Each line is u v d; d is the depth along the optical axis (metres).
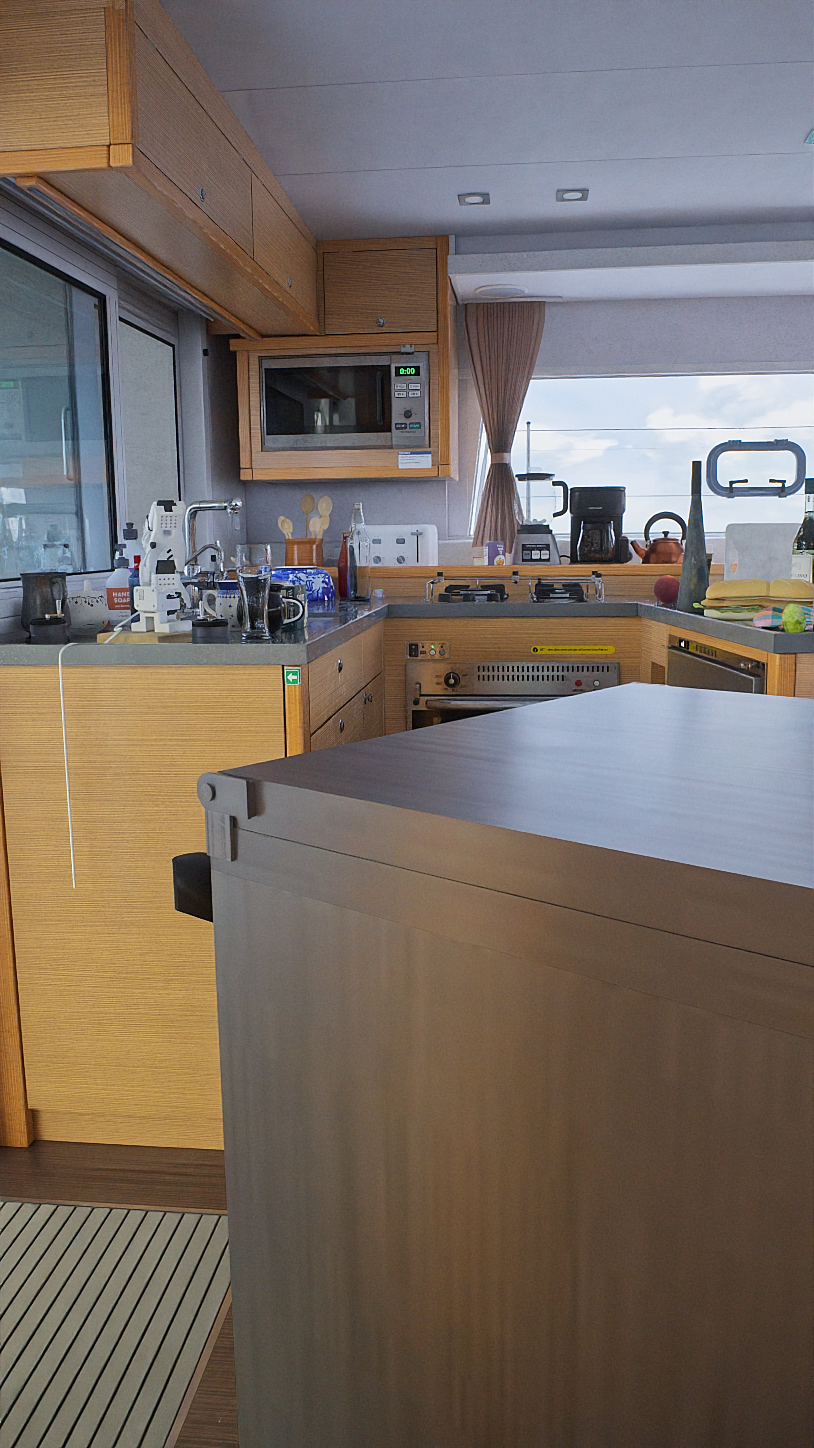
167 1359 1.514
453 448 3.540
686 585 2.565
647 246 3.176
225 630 1.918
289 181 2.822
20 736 1.925
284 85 2.260
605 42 2.081
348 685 2.321
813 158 2.677
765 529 3.179
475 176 2.799
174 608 2.084
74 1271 1.701
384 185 2.859
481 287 3.447
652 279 3.368
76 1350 1.531
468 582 3.438
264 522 3.881
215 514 3.516
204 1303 1.627
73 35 1.765
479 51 2.117
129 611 2.461
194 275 2.573
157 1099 2.010
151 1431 1.387
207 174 2.203
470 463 3.799
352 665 2.371
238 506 2.700
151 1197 1.895
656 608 2.615
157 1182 1.940
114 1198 1.893
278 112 2.395
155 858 1.935
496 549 3.464
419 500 3.813
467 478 3.810
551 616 2.807
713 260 3.157
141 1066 2.002
